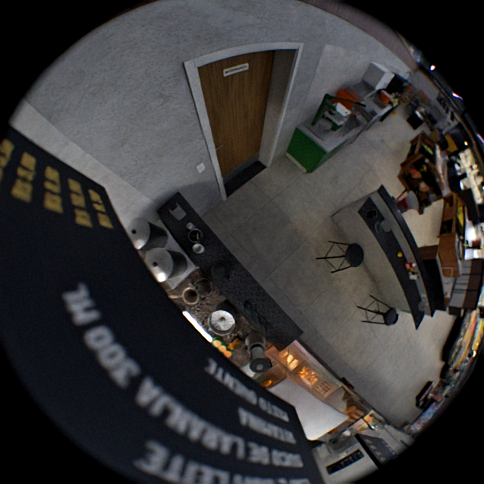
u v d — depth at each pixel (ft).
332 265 7.445
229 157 6.593
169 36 0.734
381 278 7.171
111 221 1.045
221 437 0.346
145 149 2.677
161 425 0.258
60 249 0.417
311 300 7.923
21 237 0.190
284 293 7.979
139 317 0.683
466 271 5.661
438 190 6.155
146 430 0.198
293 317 7.830
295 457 0.304
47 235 0.357
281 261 8.159
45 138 0.666
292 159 8.655
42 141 0.642
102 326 0.431
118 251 0.909
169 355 0.646
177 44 0.969
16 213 0.166
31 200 0.274
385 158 9.052
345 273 8.065
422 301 4.369
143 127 2.182
